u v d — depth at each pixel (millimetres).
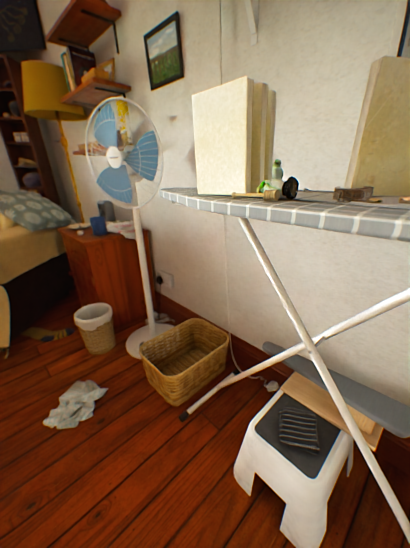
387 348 742
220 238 1117
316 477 607
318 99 677
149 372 1071
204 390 1116
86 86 1157
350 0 574
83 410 1009
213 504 734
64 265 1878
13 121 2053
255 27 732
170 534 677
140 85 1196
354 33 587
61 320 1667
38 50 1943
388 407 660
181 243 1346
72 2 1026
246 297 1111
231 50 814
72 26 1183
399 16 515
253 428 723
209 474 806
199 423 968
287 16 674
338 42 612
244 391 1106
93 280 1370
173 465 832
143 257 1219
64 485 788
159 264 1591
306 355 967
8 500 756
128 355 1337
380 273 695
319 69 656
